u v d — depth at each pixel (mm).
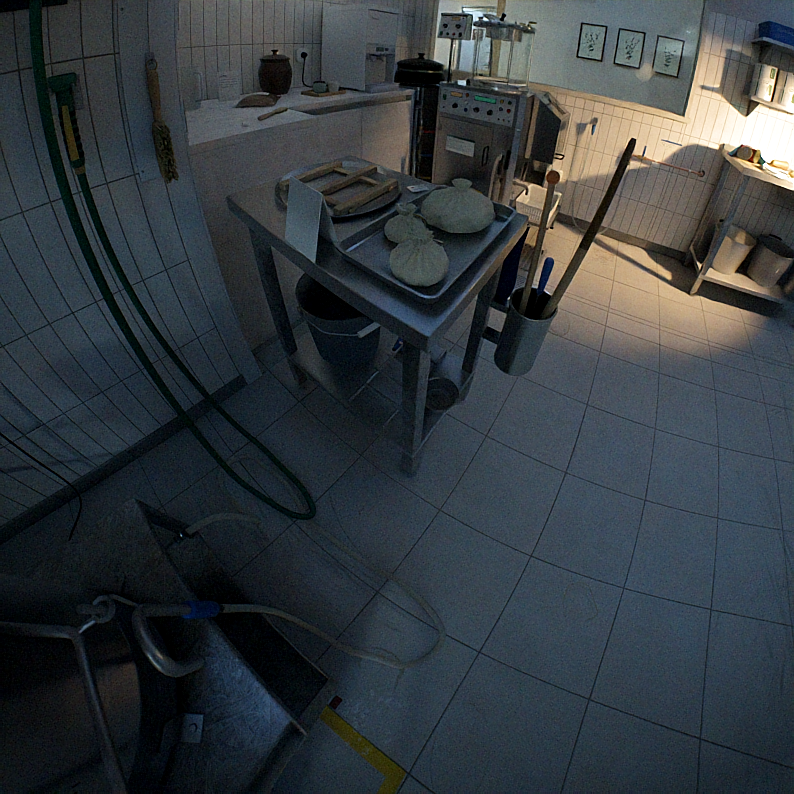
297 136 1047
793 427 643
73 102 369
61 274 382
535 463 768
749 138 1478
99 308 465
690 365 1088
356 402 760
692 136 1688
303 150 1087
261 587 323
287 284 1163
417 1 2466
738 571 274
